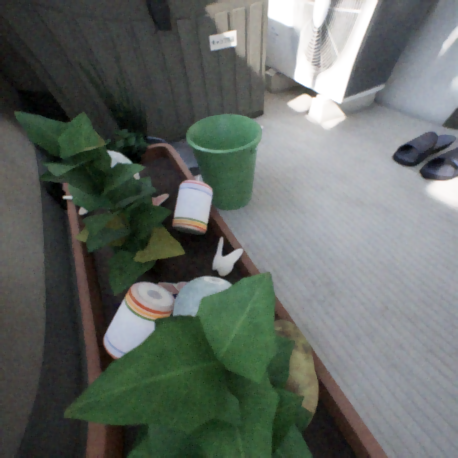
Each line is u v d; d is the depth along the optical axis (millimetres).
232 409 104
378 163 1111
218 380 97
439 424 546
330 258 802
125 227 289
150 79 1037
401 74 1339
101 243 264
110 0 896
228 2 1017
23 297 545
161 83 1064
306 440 242
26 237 656
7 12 861
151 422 74
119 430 250
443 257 789
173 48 1007
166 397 81
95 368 265
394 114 1382
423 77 1277
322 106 1294
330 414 258
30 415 474
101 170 246
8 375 459
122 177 226
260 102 1350
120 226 289
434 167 1039
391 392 569
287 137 1276
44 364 519
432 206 931
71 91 964
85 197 266
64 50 909
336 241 844
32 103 1377
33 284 592
